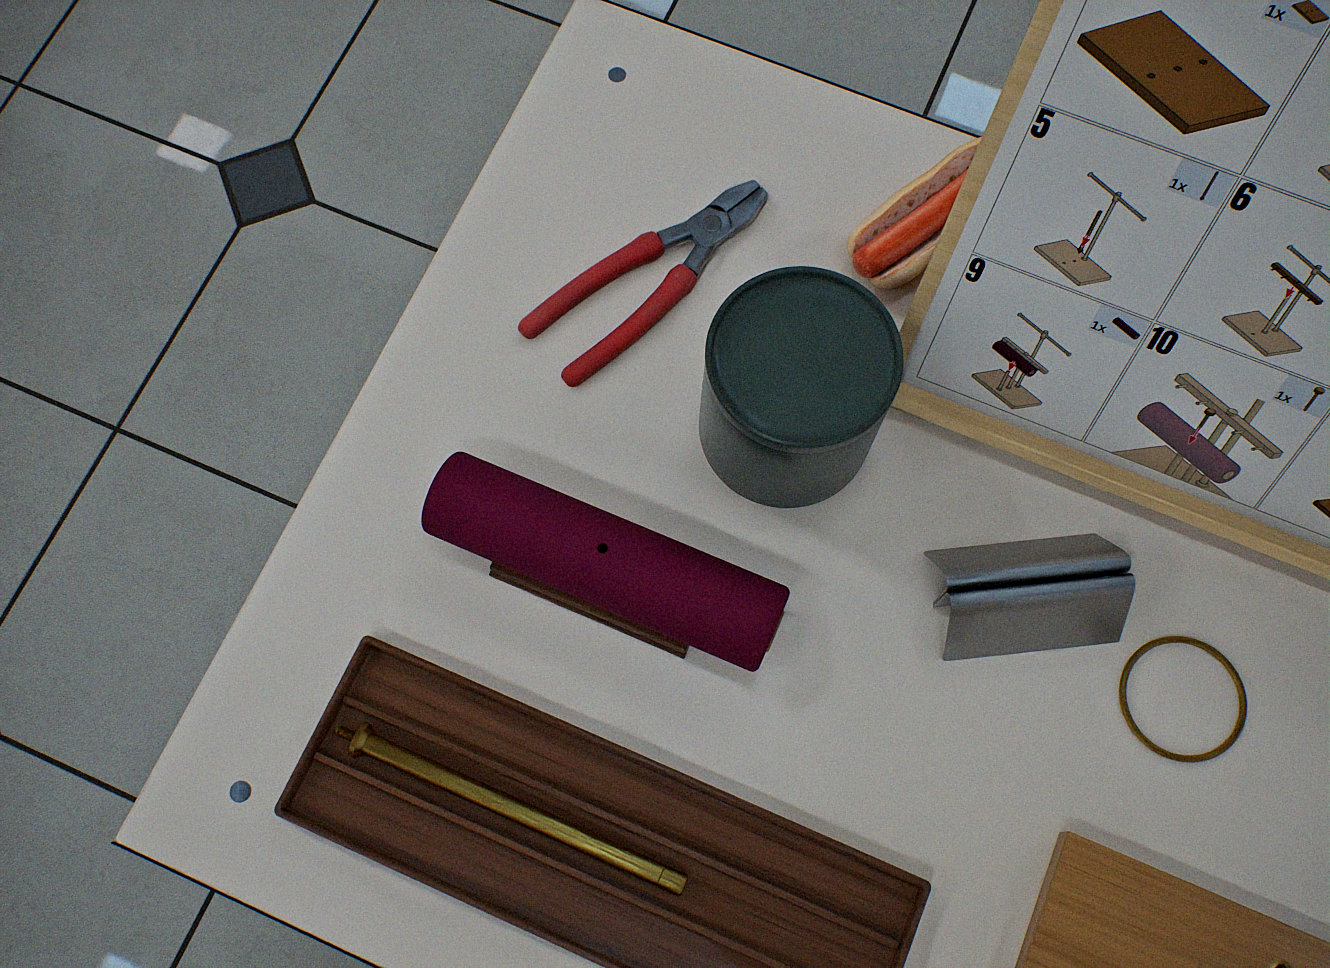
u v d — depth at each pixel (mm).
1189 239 627
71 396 1660
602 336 762
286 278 1712
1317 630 710
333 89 1802
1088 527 728
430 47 1824
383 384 752
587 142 803
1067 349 688
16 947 1455
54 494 1619
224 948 1456
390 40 1827
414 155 1770
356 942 658
